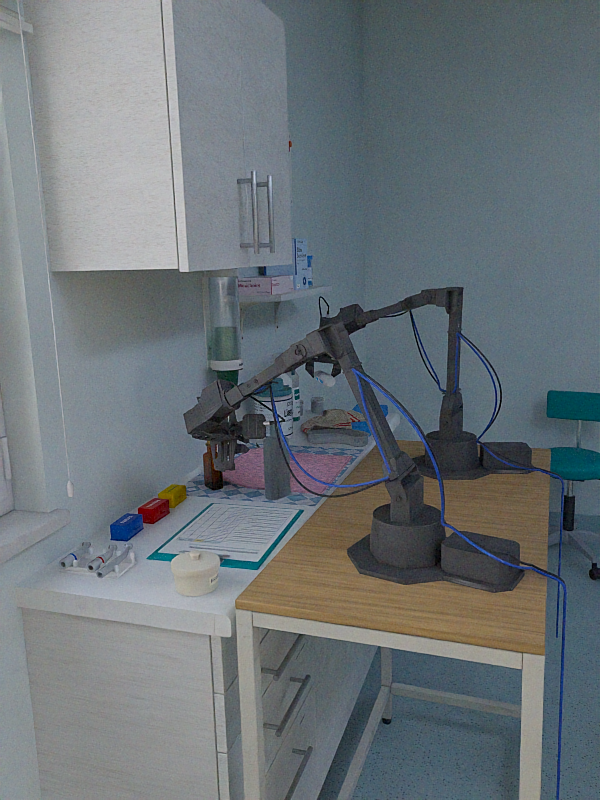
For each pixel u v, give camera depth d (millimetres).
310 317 2932
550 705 2324
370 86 3618
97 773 1342
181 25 1224
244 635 1154
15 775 1328
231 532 1507
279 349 2591
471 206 3578
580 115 3349
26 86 1289
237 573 1322
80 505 1481
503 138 3471
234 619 1185
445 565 1198
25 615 1322
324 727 1839
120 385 1607
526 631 1027
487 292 3636
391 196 3692
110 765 1328
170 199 1260
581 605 2956
